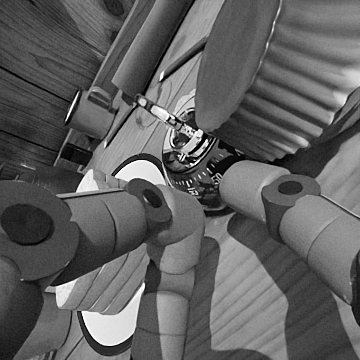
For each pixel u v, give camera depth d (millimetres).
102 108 408
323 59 52
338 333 85
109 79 454
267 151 76
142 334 66
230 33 71
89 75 462
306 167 116
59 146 523
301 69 52
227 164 114
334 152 107
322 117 59
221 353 118
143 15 408
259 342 105
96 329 203
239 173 77
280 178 69
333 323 87
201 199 131
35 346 263
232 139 77
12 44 390
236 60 64
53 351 308
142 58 314
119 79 348
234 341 115
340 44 51
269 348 101
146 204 58
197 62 243
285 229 58
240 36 64
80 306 178
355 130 102
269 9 51
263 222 71
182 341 67
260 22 54
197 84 98
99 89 378
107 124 417
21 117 456
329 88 55
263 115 62
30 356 267
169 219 61
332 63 52
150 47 310
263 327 106
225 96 69
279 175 70
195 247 74
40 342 265
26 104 446
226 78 69
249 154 85
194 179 124
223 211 150
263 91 56
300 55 51
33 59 408
